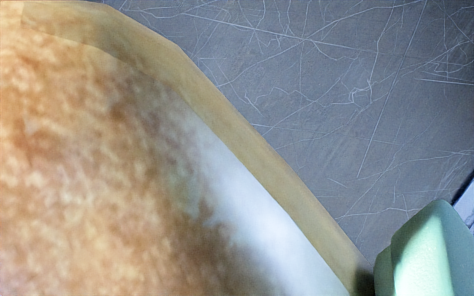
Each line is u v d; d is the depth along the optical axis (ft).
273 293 0.496
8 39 0.474
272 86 1.855
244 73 1.821
